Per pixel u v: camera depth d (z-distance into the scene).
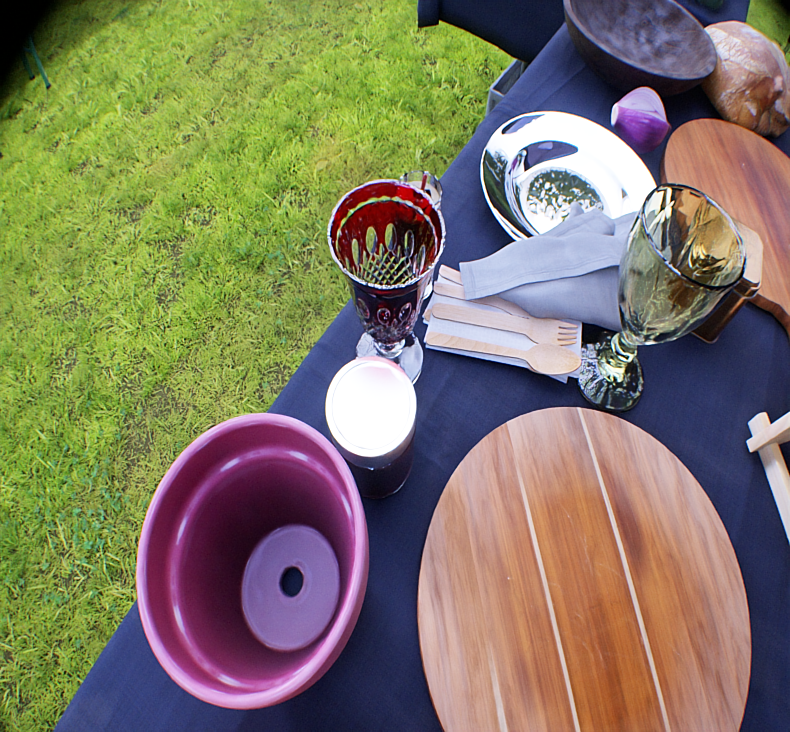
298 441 0.294
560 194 0.544
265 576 0.357
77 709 0.321
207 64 1.841
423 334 0.462
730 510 0.405
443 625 0.344
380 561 0.376
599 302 0.450
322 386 0.434
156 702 0.328
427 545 0.366
